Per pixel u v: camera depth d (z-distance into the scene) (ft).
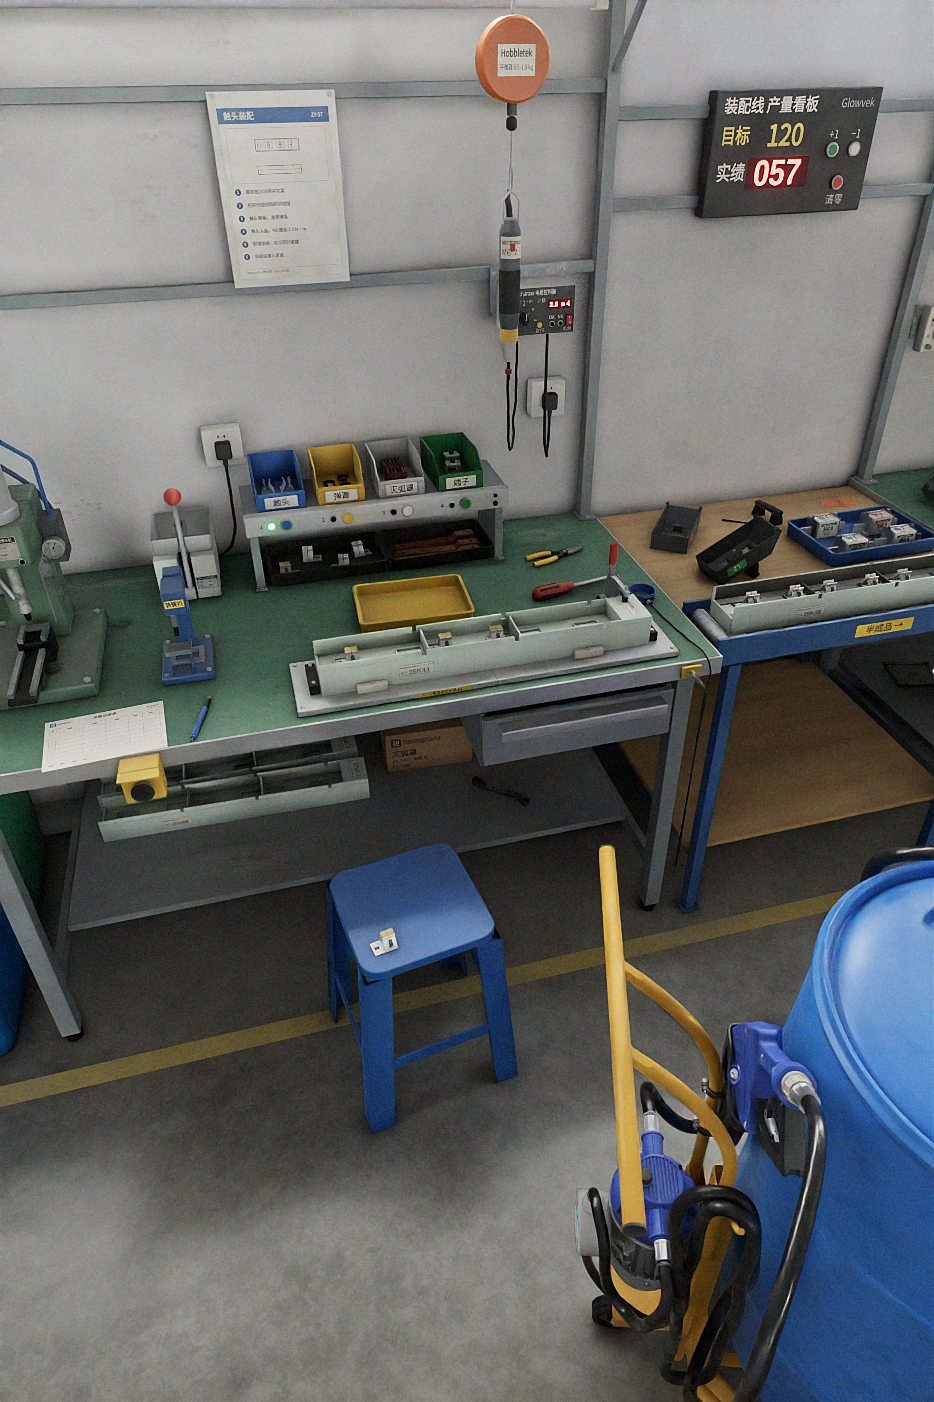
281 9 5.484
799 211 6.797
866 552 7.168
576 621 6.103
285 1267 5.390
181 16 5.380
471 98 6.002
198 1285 5.316
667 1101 6.216
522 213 6.480
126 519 6.957
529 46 4.501
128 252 5.978
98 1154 5.955
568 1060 6.474
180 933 7.445
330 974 6.513
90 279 6.007
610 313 7.052
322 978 7.068
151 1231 5.562
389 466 6.875
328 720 5.472
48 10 5.211
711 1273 4.238
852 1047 3.327
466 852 8.168
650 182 6.591
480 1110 6.175
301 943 7.349
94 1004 6.896
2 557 5.321
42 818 8.284
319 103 5.679
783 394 7.850
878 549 7.188
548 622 6.096
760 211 6.719
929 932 3.670
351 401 6.905
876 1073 3.225
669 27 6.075
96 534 6.961
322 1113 6.168
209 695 5.700
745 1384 2.642
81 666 5.808
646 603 6.565
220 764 8.030
